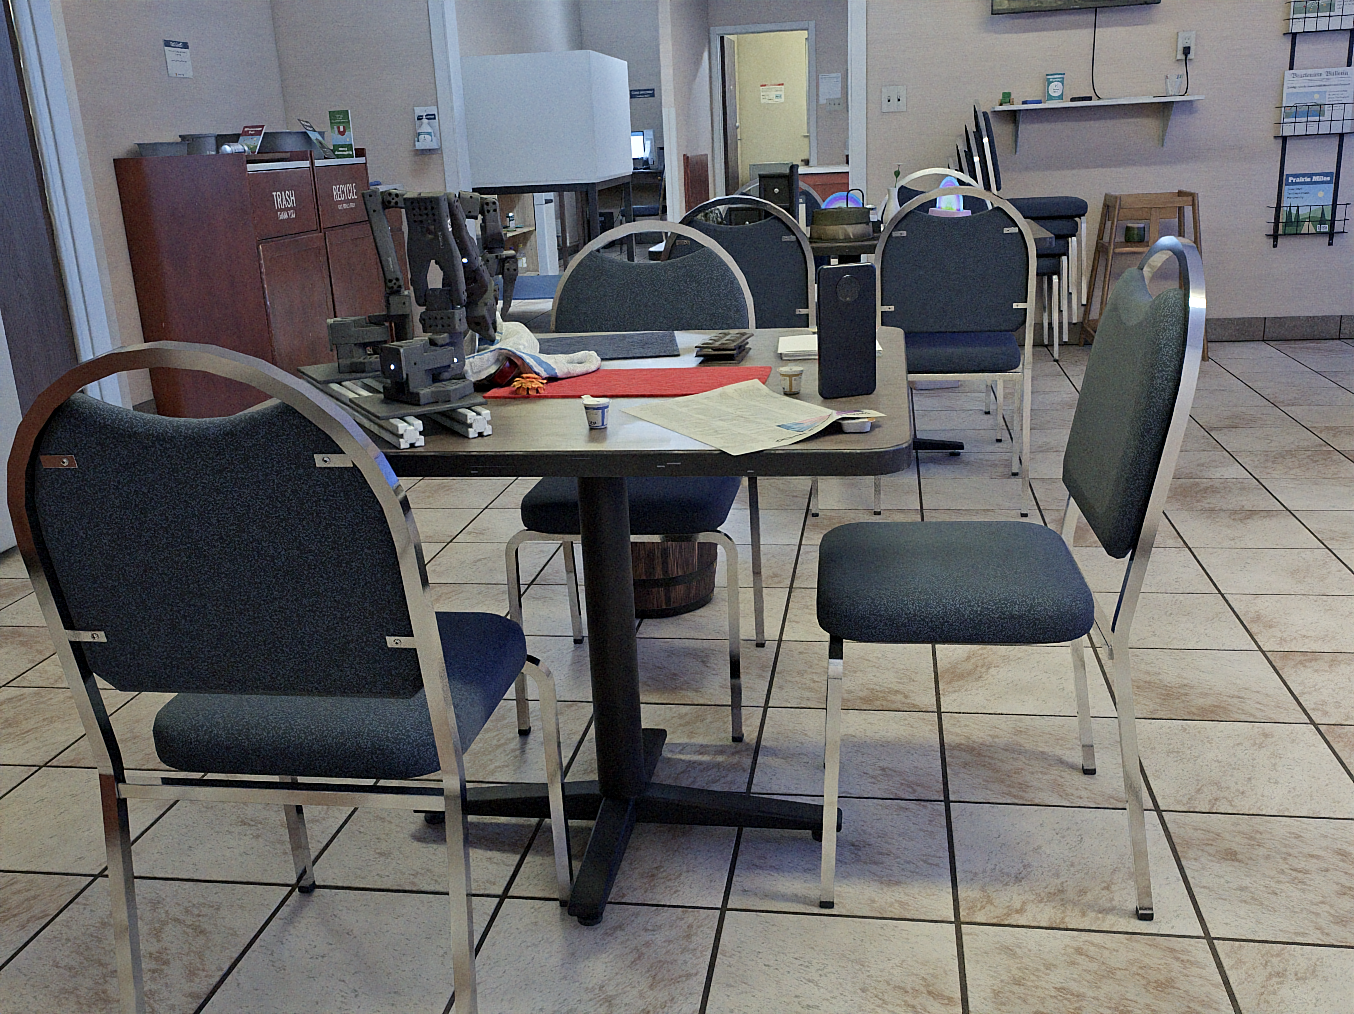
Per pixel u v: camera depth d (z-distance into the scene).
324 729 1.416
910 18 5.867
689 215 3.407
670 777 2.208
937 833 1.995
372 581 1.272
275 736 1.420
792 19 12.316
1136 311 1.705
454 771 1.357
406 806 1.383
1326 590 2.913
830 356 1.607
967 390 5.250
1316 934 1.715
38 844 2.096
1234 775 2.128
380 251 1.748
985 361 3.524
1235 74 5.717
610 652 1.930
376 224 1.743
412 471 1.458
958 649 2.684
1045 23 5.782
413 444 1.474
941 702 2.443
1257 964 1.660
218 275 5.110
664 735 2.277
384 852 2.018
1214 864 1.881
